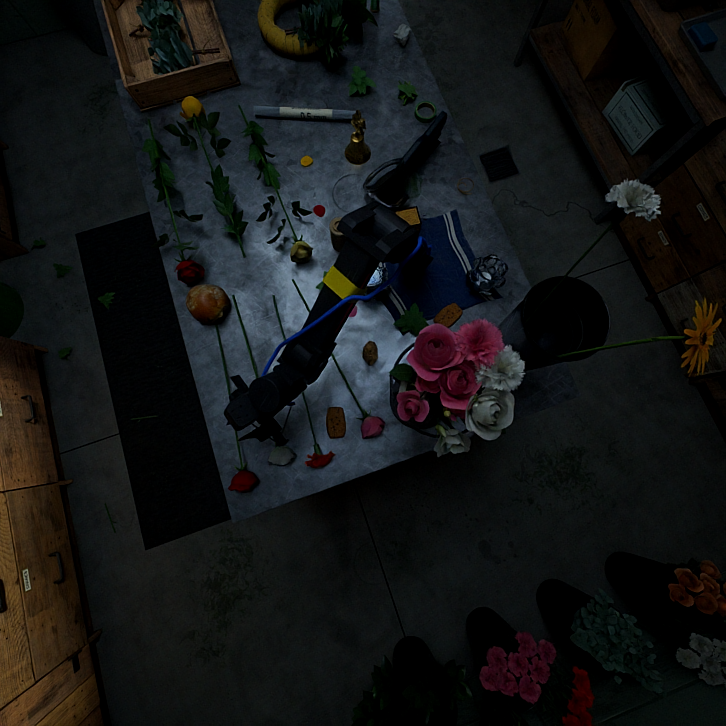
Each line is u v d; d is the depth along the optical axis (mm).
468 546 1618
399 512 1643
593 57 1750
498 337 451
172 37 917
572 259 1884
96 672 1491
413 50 1023
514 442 1706
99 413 1714
